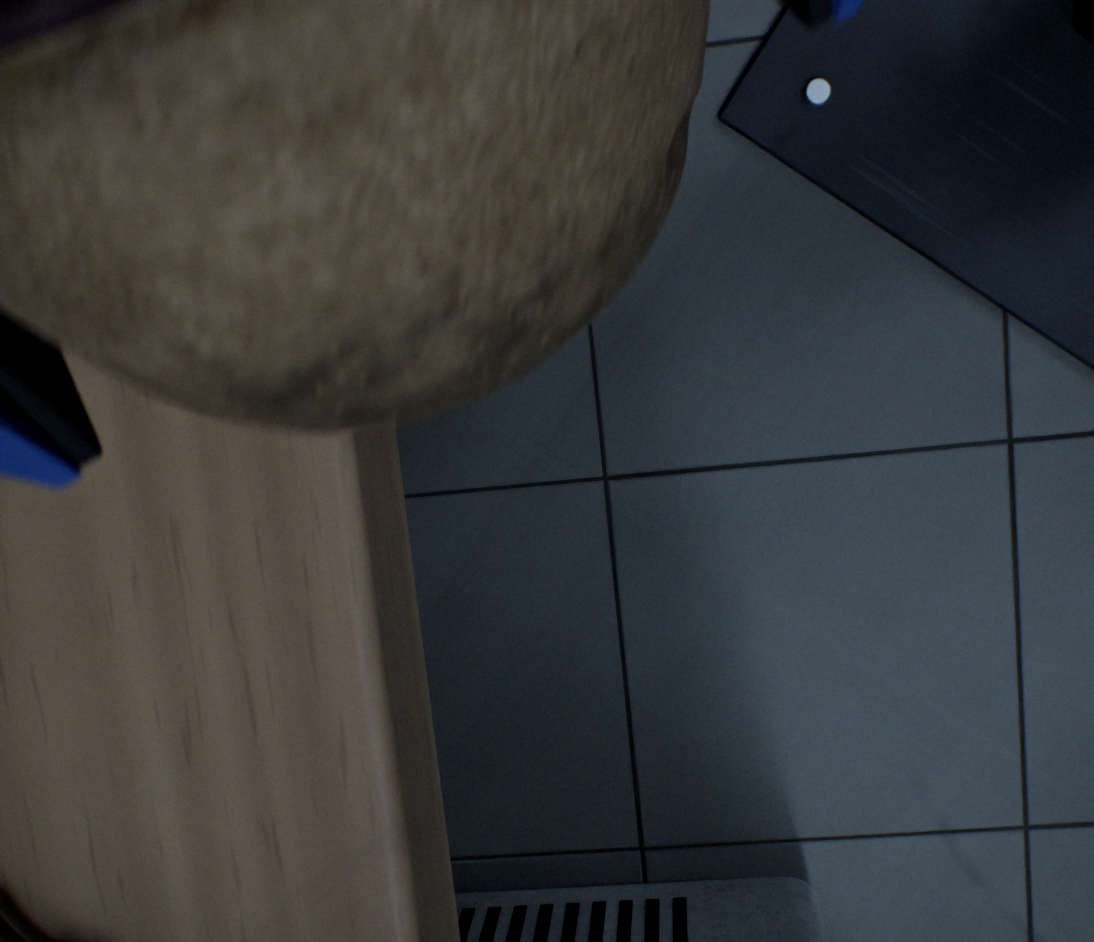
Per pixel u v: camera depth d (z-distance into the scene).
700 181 0.873
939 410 0.885
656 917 0.863
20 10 0.052
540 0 0.051
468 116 0.051
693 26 0.062
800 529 0.911
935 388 0.883
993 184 0.841
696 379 0.899
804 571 0.916
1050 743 0.921
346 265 0.054
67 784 0.163
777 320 0.885
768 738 0.943
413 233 0.054
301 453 0.152
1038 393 0.876
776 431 0.900
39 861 0.166
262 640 0.157
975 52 0.827
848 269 0.874
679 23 0.060
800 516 0.909
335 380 0.062
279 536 0.154
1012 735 0.923
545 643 0.948
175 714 0.160
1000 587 0.904
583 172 0.059
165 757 0.161
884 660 0.923
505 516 0.932
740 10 0.850
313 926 0.163
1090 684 0.910
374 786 0.159
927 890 0.952
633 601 0.934
